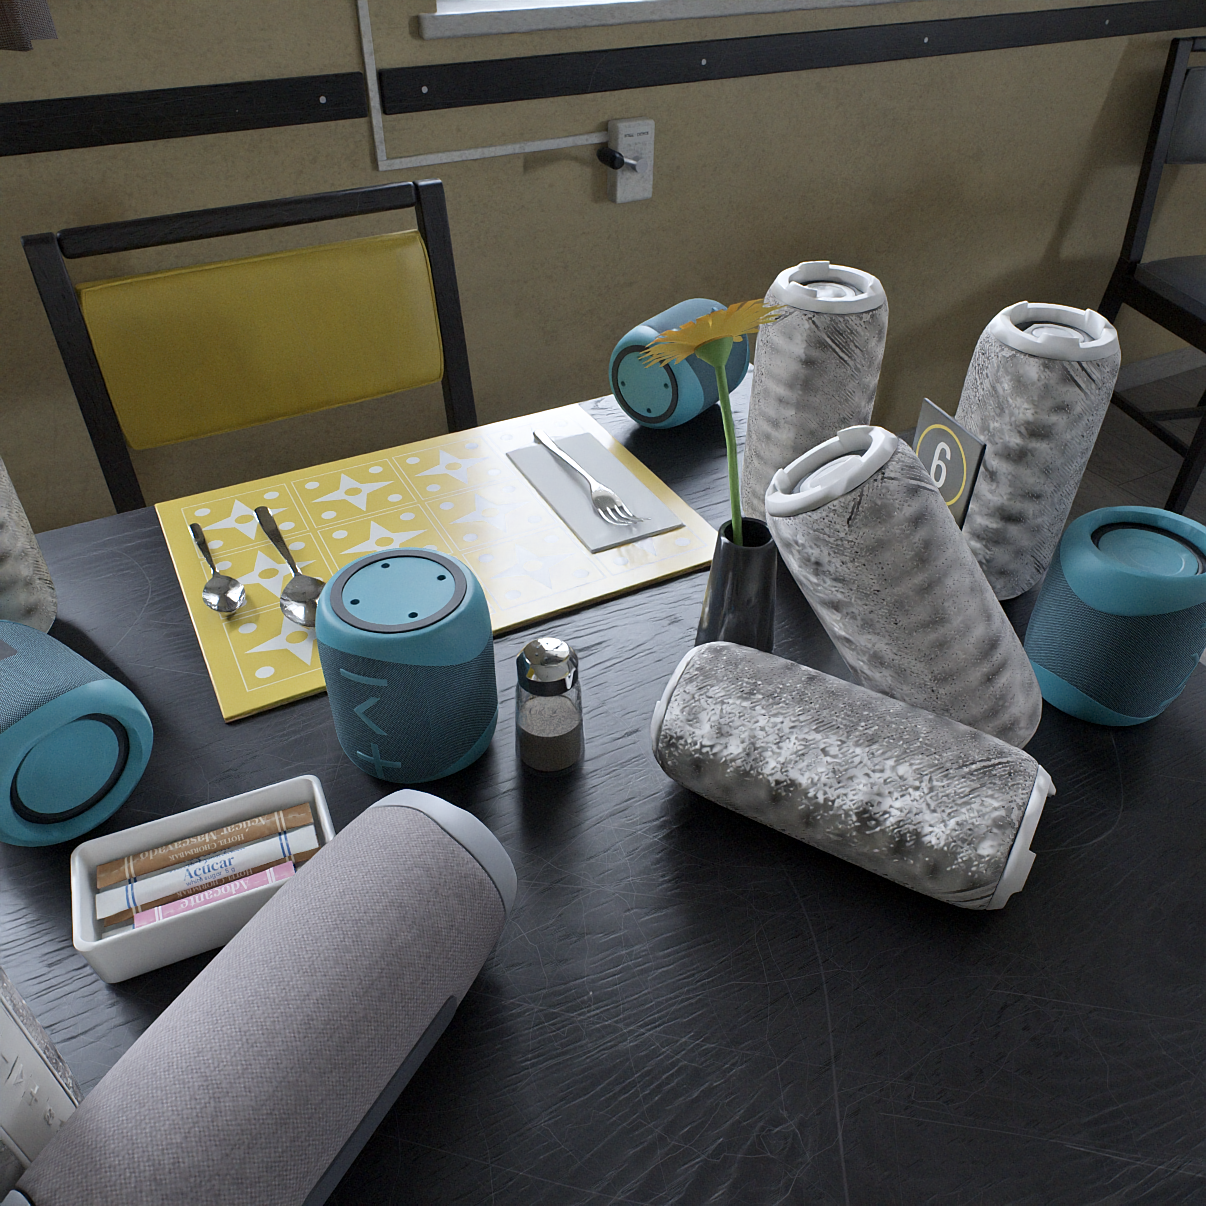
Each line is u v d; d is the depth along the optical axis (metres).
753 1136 0.415
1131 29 1.931
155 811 0.547
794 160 1.739
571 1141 0.413
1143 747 0.592
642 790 0.562
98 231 0.983
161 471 1.501
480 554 0.733
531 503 0.788
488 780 0.567
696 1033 0.450
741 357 0.885
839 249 1.902
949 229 2.013
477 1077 0.433
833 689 0.505
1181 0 1.952
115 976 0.460
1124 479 2.273
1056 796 0.562
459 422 1.258
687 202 1.682
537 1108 0.423
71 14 1.145
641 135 1.535
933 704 0.519
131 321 1.020
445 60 1.369
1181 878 0.519
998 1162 0.408
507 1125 0.417
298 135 1.332
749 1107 0.424
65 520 1.472
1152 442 2.410
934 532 0.492
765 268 1.841
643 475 0.824
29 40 1.032
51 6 1.133
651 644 0.662
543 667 0.524
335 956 0.379
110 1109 0.335
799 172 1.758
